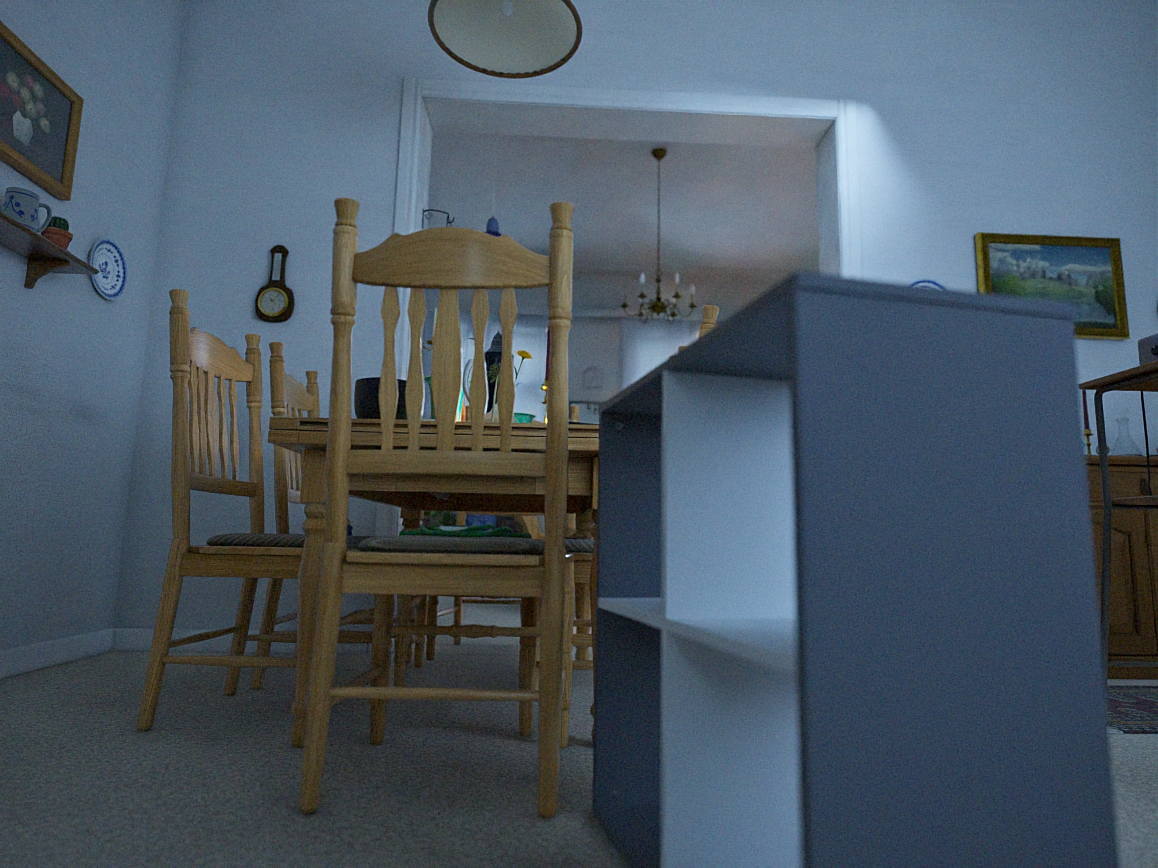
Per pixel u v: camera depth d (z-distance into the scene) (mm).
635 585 1356
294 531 3134
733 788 981
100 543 2937
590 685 2469
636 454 1394
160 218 3313
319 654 1327
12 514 2453
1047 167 3589
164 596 1825
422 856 1112
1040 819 682
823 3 3662
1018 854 671
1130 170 3611
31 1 2477
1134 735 1931
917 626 680
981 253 3451
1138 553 2856
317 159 3395
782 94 3573
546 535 1386
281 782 1435
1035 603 715
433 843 1160
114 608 3043
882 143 3562
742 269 7925
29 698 2119
